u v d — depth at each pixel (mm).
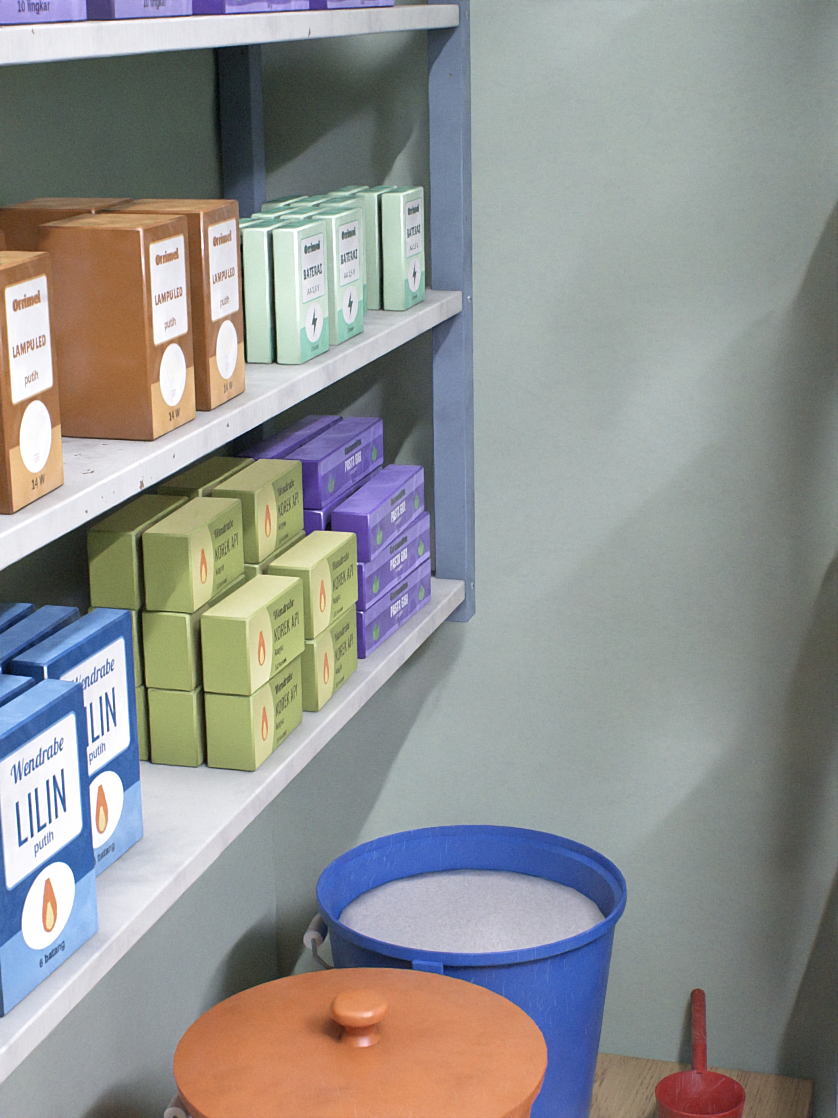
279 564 1515
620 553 1900
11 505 1050
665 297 1827
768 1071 1994
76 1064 1667
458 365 1814
